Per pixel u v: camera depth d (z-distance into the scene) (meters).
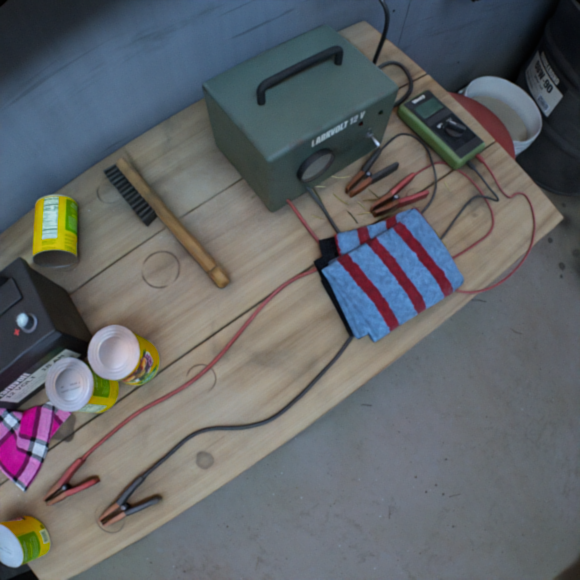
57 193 0.761
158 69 0.682
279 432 0.661
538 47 1.361
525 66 1.516
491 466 1.452
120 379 0.585
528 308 1.601
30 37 0.459
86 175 0.770
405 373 1.538
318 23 0.814
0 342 0.529
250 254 0.732
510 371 1.540
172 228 0.711
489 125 1.234
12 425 0.646
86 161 0.759
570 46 1.126
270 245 0.736
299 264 0.728
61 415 0.659
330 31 0.652
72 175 0.764
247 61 0.633
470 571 1.350
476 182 0.772
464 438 1.479
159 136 0.791
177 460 0.648
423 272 0.674
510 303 1.605
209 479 0.641
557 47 1.202
